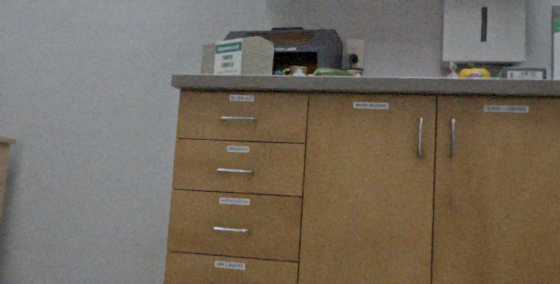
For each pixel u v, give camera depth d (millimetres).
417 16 2152
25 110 2446
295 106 1591
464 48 1989
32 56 2472
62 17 2465
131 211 2290
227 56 1728
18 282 2353
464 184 1474
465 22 1999
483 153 1474
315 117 1576
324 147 1560
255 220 1574
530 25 2065
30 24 2494
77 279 2301
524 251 1426
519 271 1422
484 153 1474
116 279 2267
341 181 1540
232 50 1719
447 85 1481
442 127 1503
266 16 2275
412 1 2163
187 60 2321
